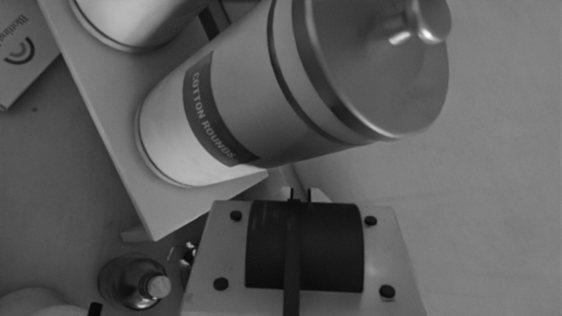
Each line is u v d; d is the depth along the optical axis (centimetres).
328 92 18.0
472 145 28.9
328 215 18.2
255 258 17.2
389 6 20.3
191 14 31.0
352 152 36.8
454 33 27.1
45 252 36.4
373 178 36.2
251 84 21.4
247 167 27.7
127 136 34.3
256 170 28.6
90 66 33.6
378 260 18.8
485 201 29.8
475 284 32.9
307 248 17.2
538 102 25.1
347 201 39.4
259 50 20.6
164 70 37.3
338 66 17.8
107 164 40.7
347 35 18.3
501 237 29.9
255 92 21.4
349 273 17.0
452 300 35.0
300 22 17.9
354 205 19.0
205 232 20.4
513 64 25.3
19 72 36.3
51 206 37.3
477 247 31.5
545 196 26.8
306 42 17.7
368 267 18.4
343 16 18.4
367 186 37.0
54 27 32.7
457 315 35.2
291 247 17.0
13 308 30.2
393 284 17.6
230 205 22.3
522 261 29.5
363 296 17.0
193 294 17.0
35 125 37.7
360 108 18.2
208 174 30.8
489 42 25.8
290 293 16.0
